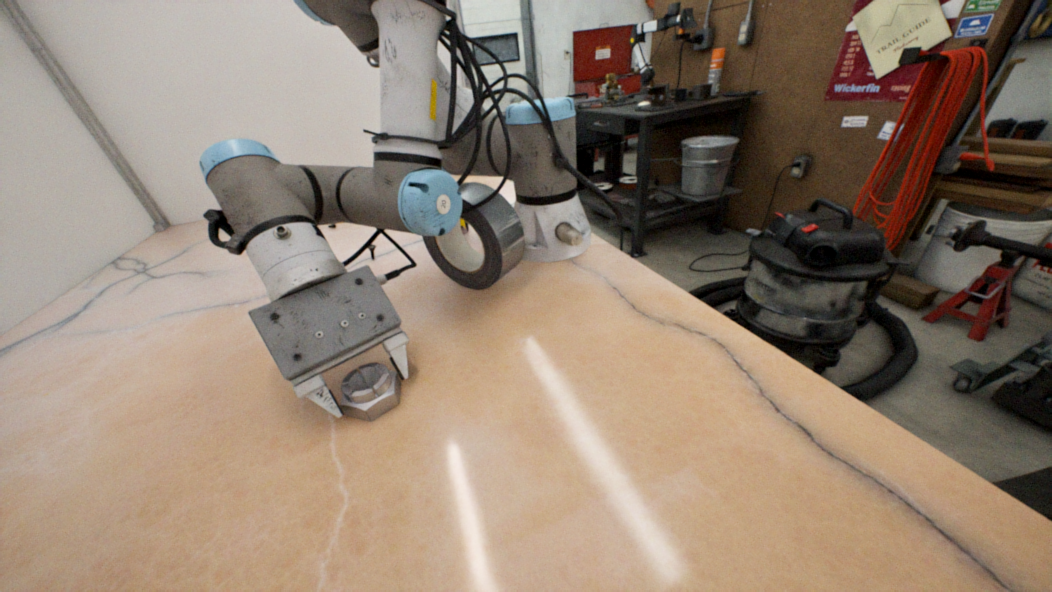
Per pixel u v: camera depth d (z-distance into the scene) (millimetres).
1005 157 1411
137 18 748
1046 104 2539
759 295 1371
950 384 1235
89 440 324
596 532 212
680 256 2217
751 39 1965
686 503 220
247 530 238
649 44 4583
